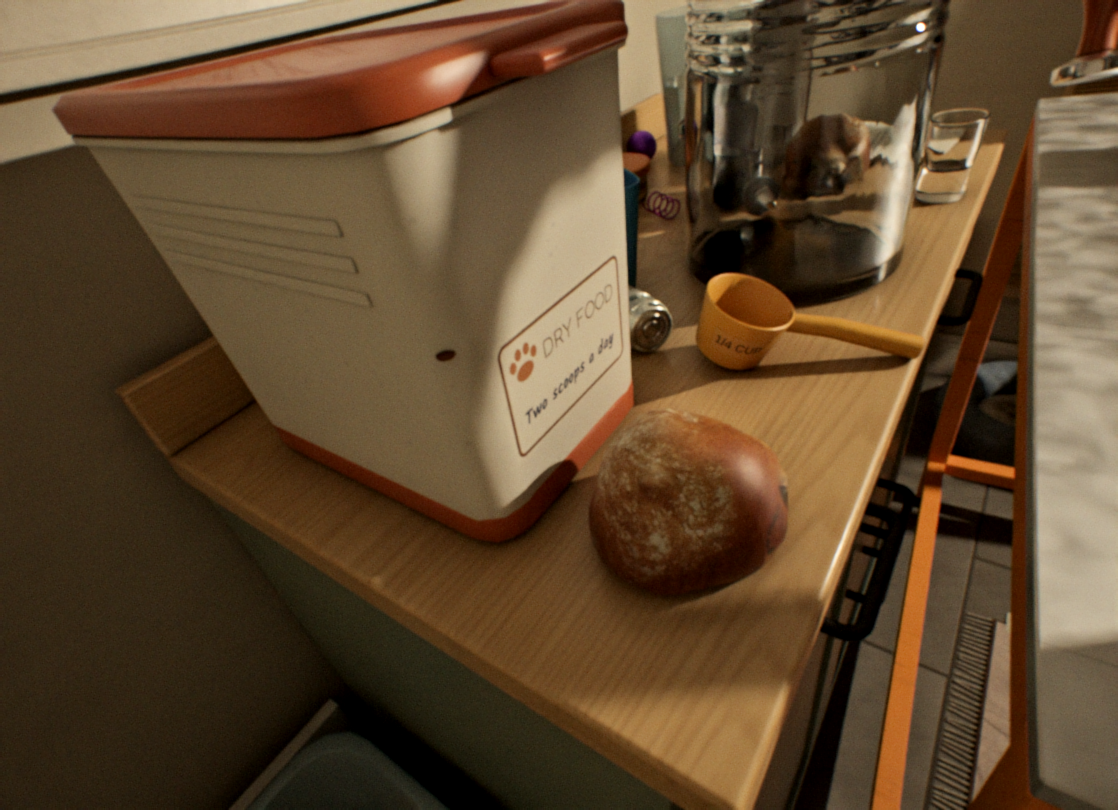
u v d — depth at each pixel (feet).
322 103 0.593
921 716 3.393
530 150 0.798
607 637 0.900
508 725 1.170
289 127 0.631
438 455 0.954
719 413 1.268
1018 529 1.225
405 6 1.743
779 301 1.359
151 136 0.819
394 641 1.323
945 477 4.704
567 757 1.059
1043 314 1.587
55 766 1.542
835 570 0.936
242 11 1.415
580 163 0.899
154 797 1.782
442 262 0.730
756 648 0.848
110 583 1.531
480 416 0.886
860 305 1.510
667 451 0.904
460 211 0.724
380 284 0.746
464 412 0.871
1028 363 1.504
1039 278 1.725
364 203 0.670
